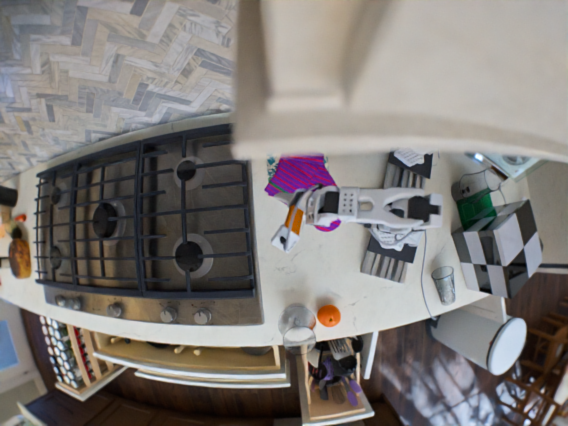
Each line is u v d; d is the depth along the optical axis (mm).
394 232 413
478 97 70
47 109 343
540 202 551
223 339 541
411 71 61
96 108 435
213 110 591
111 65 321
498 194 603
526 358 1339
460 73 57
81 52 249
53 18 139
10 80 179
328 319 504
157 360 752
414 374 1367
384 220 325
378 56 56
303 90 105
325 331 549
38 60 196
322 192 383
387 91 74
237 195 579
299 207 425
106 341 799
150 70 378
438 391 1337
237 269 557
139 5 214
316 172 591
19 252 481
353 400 638
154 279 506
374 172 601
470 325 1021
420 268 571
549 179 492
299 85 101
